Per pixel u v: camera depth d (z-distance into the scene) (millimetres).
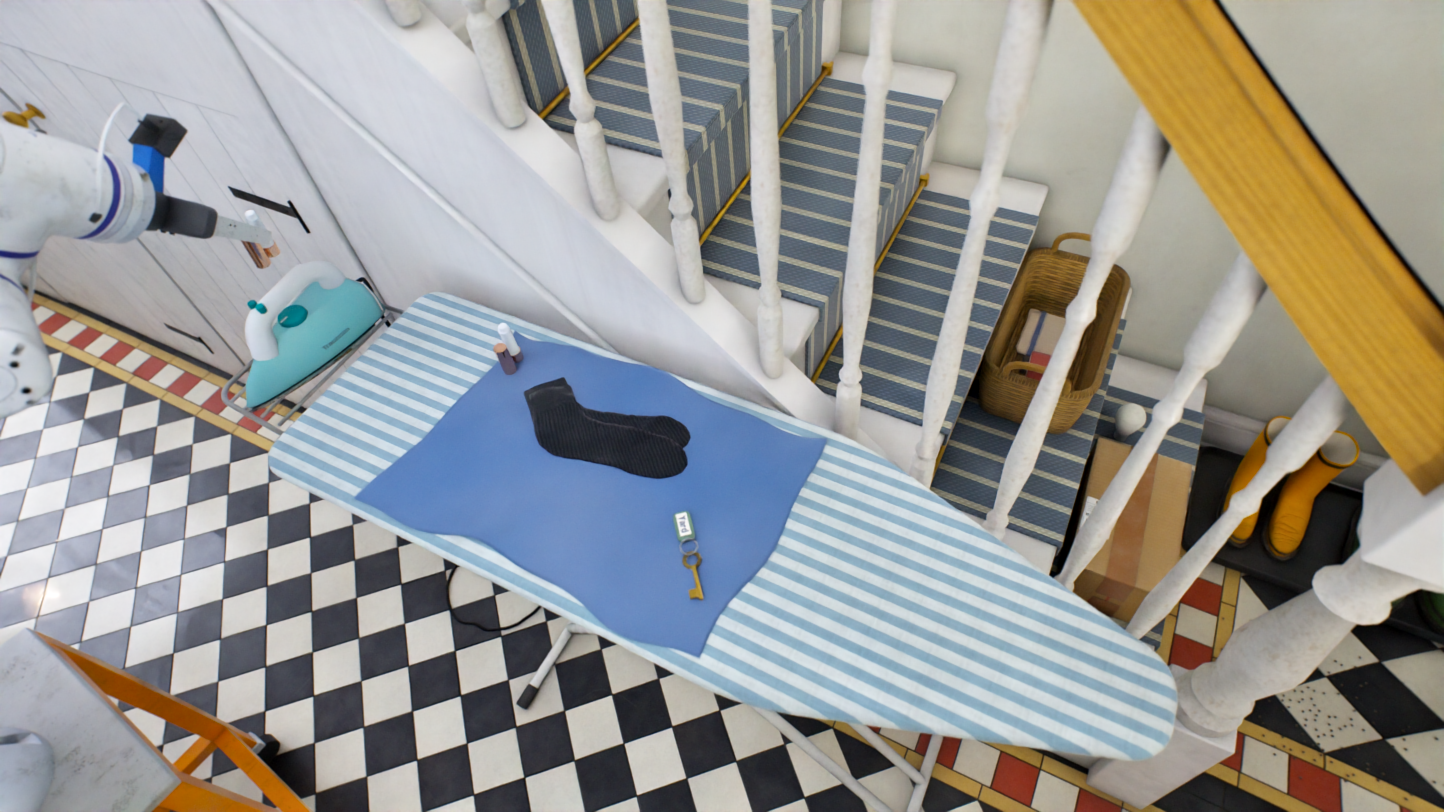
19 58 1473
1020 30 620
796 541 983
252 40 1074
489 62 920
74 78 1434
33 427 2353
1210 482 1946
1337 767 1570
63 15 1280
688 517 1006
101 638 1931
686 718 1709
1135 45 575
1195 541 1858
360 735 1742
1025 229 1618
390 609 1916
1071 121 1584
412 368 1208
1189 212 1609
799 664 893
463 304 1284
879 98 728
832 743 1657
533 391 1153
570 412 1120
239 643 1894
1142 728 827
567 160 1025
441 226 1220
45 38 1363
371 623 1898
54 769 1081
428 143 1079
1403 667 1672
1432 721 1615
